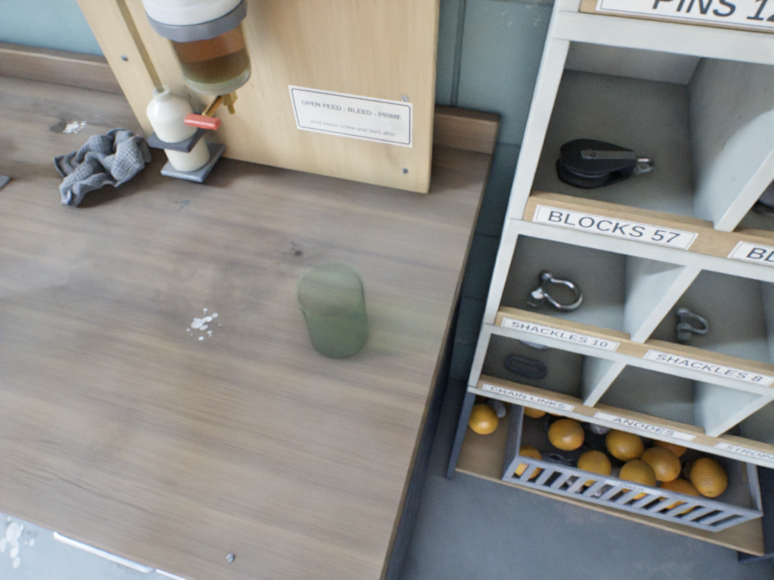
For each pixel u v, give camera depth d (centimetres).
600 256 77.4
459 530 133.3
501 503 136.6
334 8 57.4
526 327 69.3
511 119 78.5
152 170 82.4
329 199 77.2
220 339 64.3
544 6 64.1
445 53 72.9
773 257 47.9
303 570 49.5
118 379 61.7
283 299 67.4
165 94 68.7
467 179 78.5
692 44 35.1
